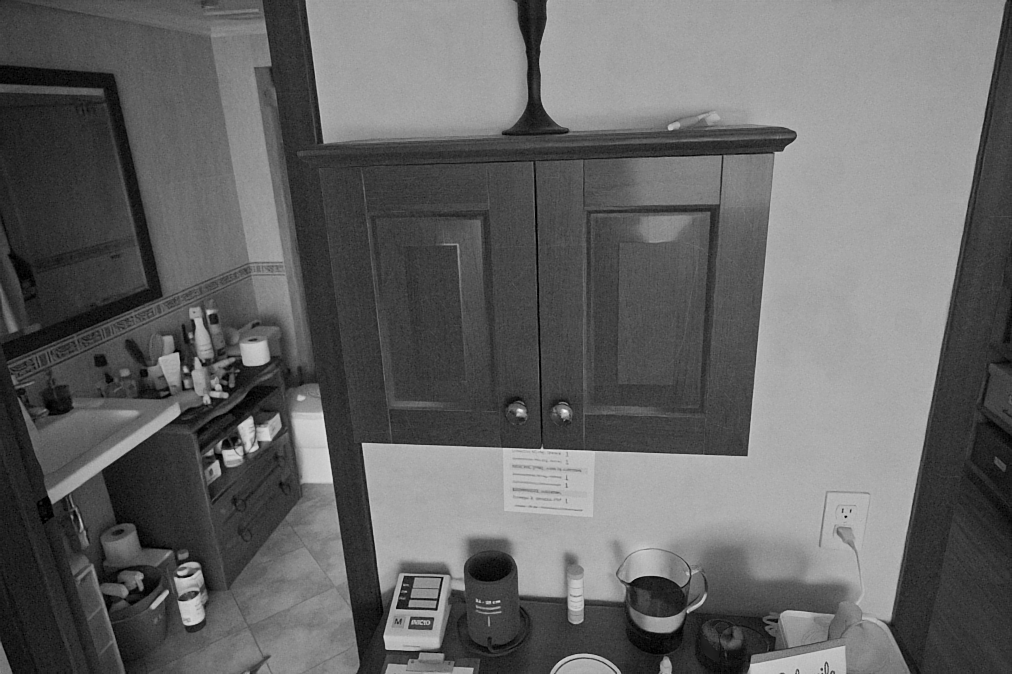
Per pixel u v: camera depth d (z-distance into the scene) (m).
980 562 2.504
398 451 1.210
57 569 1.608
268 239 3.370
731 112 0.939
